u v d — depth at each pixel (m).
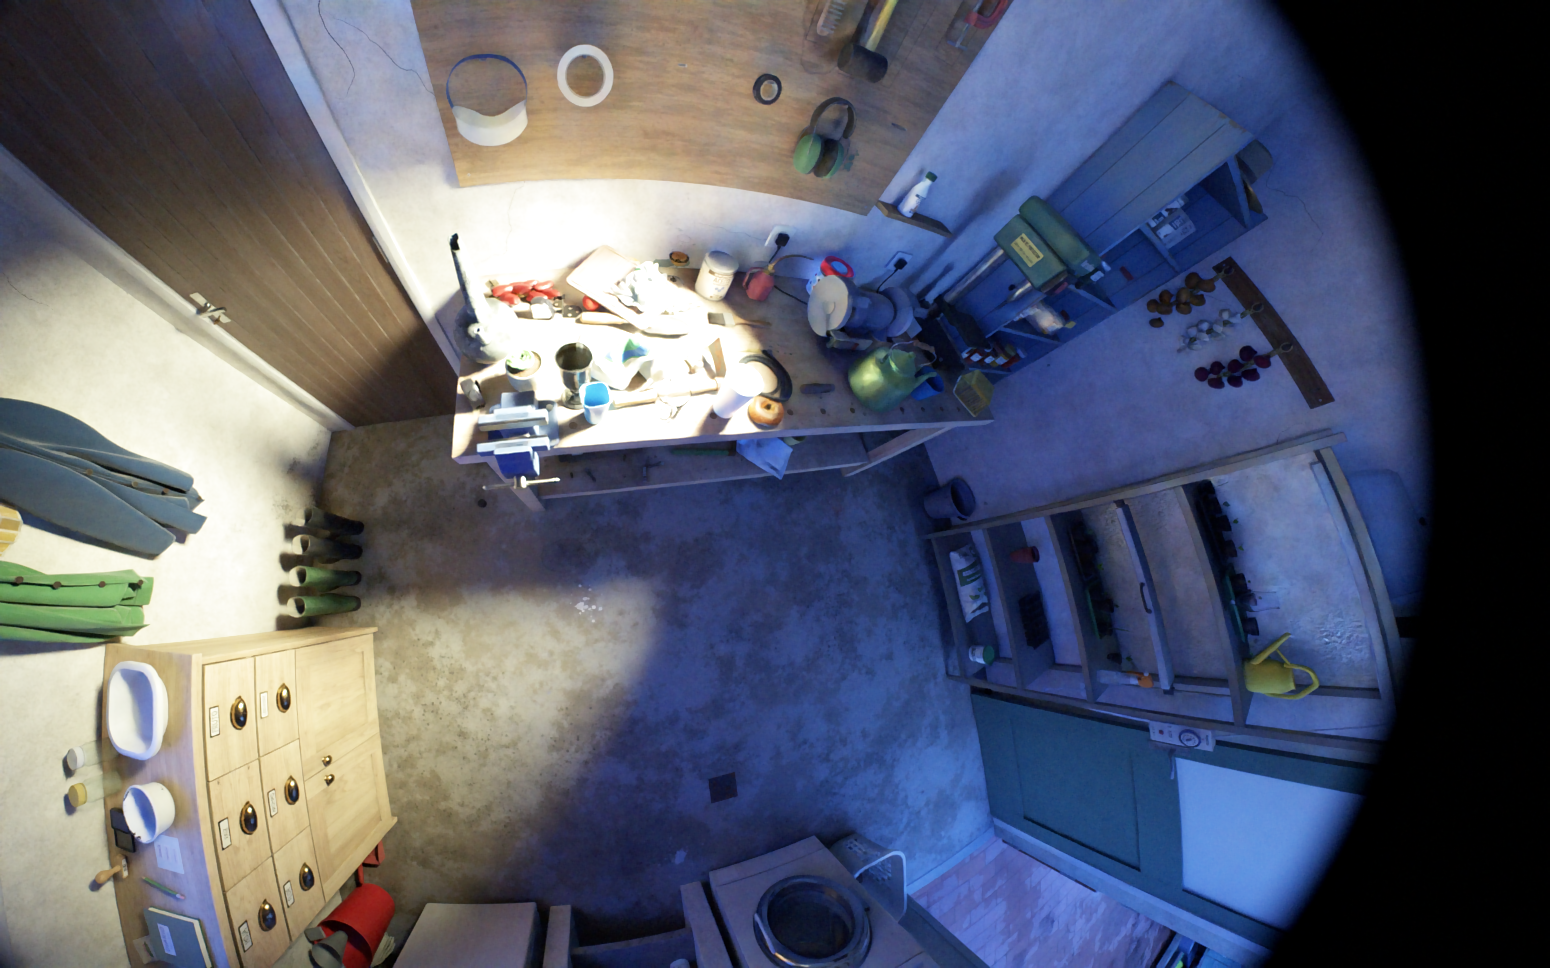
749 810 1.173
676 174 0.680
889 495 1.801
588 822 1.118
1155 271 0.554
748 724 1.324
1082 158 0.447
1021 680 1.014
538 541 1.540
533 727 1.253
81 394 0.421
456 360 1.276
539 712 1.280
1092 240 0.518
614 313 0.898
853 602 1.560
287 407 1.276
